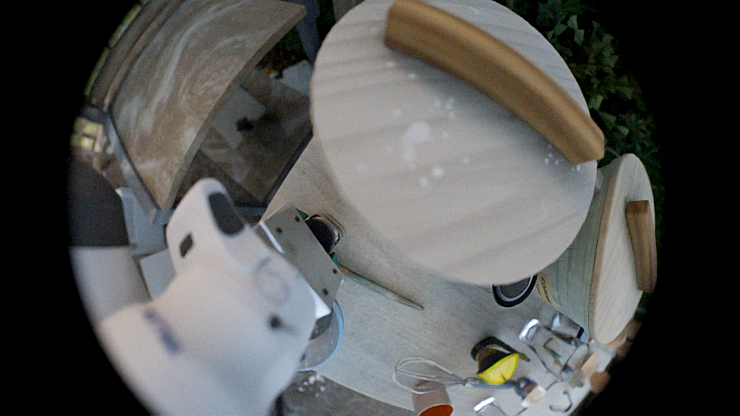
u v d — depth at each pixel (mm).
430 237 120
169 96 328
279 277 110
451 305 360
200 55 332
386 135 122
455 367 353
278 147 872
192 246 98
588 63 233
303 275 152
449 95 124
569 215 120
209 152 937
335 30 126
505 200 120
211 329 59
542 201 120
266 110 940
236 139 928
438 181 121
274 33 332
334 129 123
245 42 331
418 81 124
